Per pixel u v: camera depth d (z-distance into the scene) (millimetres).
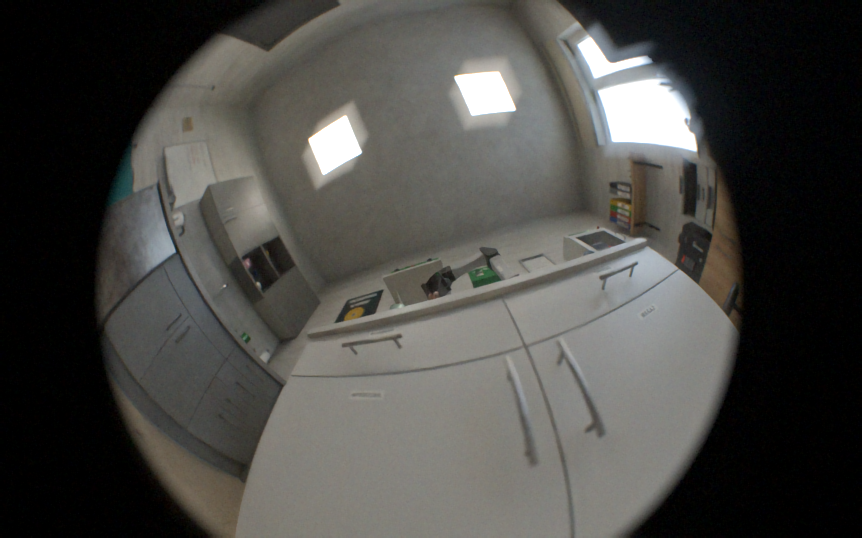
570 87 693
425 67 1026
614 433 92
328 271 2563
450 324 413
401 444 218
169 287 340
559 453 122
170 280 349
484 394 250
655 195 506
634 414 87
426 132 1530
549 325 299
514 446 162
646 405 79
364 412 286
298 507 108
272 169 1673
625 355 162
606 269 324
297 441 242
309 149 1591
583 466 87
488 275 1153
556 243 1323
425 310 472
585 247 822
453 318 426
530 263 1232
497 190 1836
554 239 1388
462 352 337
